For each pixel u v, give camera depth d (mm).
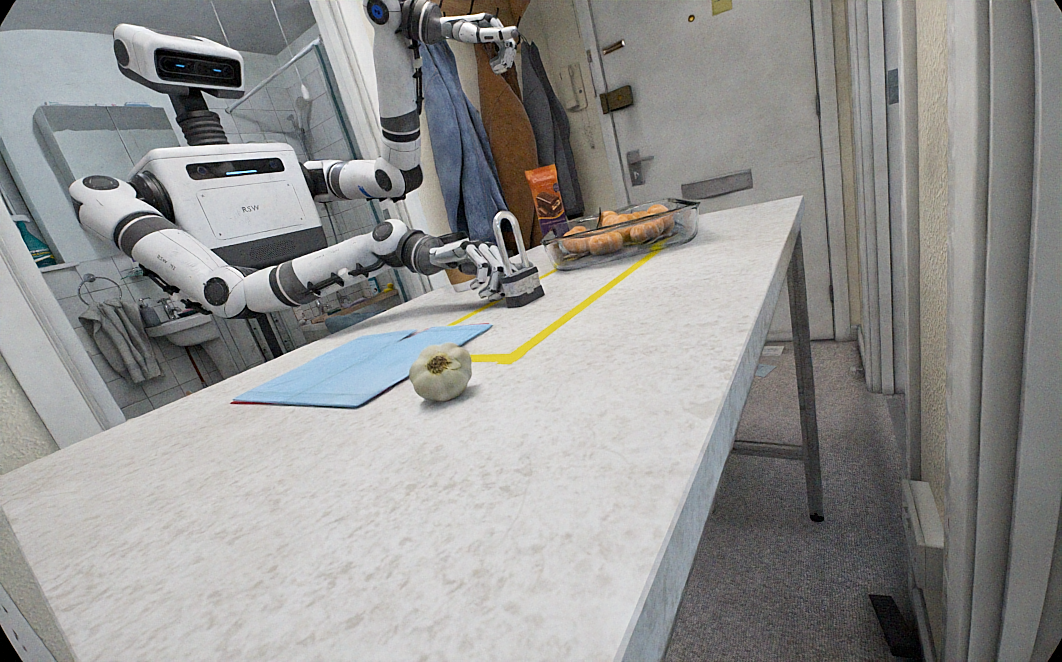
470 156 1392
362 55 1255
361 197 1057
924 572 620
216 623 176
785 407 1620
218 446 372
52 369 717
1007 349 396
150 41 810
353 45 1239
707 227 822
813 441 1043
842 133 1729
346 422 351
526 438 255
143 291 2446
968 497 460
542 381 329
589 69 2079
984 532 459
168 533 254
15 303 687
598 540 168
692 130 1992
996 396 413
